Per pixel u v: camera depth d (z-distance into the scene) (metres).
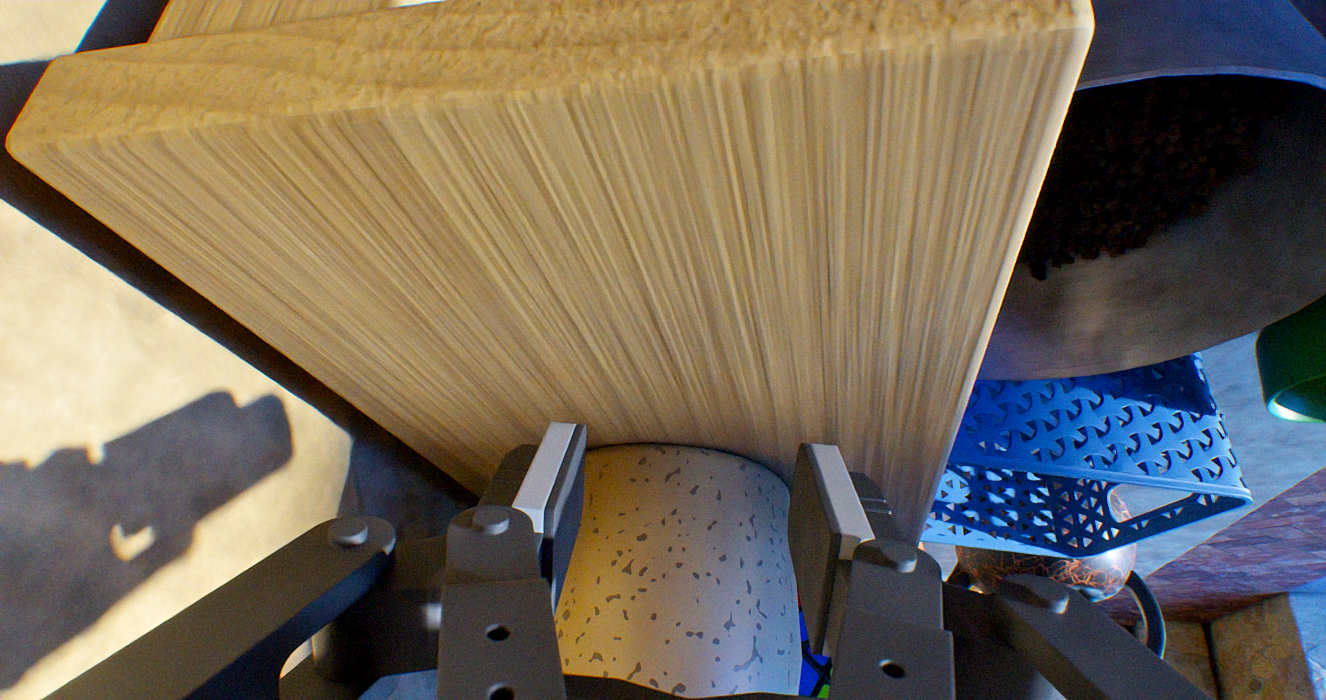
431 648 0.107
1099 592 0.763
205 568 0.180
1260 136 0.346
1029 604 0.100
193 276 0.151
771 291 0.137
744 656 0.186
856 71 0.092
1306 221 0.331
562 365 0.172
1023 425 0.519
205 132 0.113
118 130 0.116
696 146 0.106
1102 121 0.356
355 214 0.128
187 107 0.114
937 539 0.681
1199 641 5.713
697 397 0.182
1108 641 0.094
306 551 0.101
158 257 0.146
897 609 0.097
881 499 0.136
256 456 0.196
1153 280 0.398
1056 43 0.086
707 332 0.153
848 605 0.097
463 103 0.103
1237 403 0.641
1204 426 0.536
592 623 0.187
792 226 0.120
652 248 0.129
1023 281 0.434
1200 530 0.955
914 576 0.105
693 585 0.189
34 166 0.124
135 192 0.128
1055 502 0.708
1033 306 0.429
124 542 0.160
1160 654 0.727
